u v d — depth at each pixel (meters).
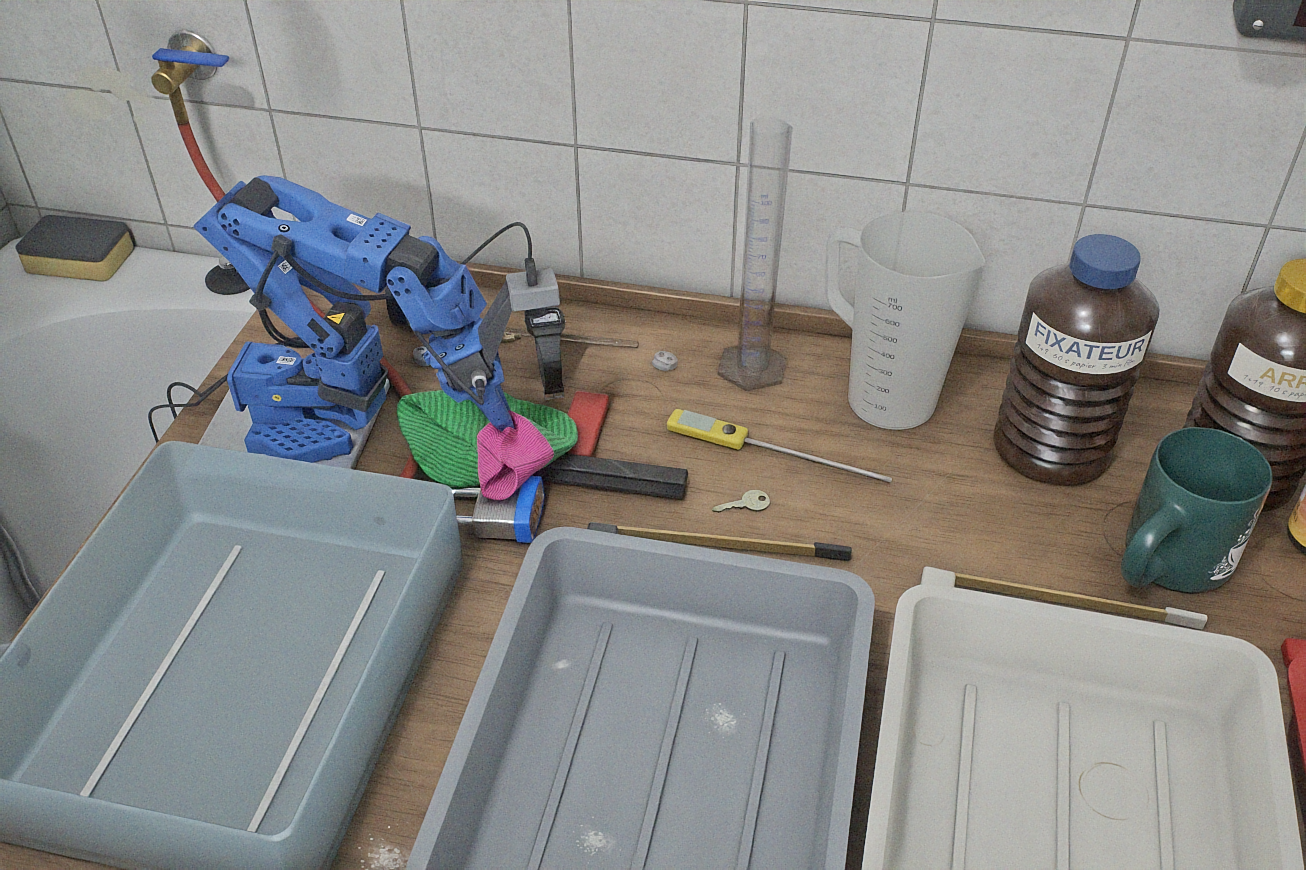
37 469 1.311
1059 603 0.978
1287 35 0.913
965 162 1.088
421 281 0.948
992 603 0.898
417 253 0.946
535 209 1.219
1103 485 1.071
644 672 0.925
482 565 1.006
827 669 0.927
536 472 1.069
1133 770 0.866
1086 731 0.889
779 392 1.158
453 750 0.810
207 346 1.313
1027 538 1.027
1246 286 1.109
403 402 1.097
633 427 1.124
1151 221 1.087
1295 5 0.898
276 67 1.175
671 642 0.945
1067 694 0.911
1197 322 1.144
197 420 1.130
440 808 0.779
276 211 1.290
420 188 1.232
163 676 0.920
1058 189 1.086
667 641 0.946
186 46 1.173
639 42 1.080
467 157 1.196
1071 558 1.012
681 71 1.089
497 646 0.870
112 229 1.325
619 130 1.141
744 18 1.045
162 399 1.352
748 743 0.881
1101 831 0.832
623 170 1.168
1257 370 0.960
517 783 0.858
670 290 1.235
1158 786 0.854
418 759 0.876
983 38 1.013
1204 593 0.985
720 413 1.137
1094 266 0.953
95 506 1.382
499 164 1.193
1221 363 0.991
